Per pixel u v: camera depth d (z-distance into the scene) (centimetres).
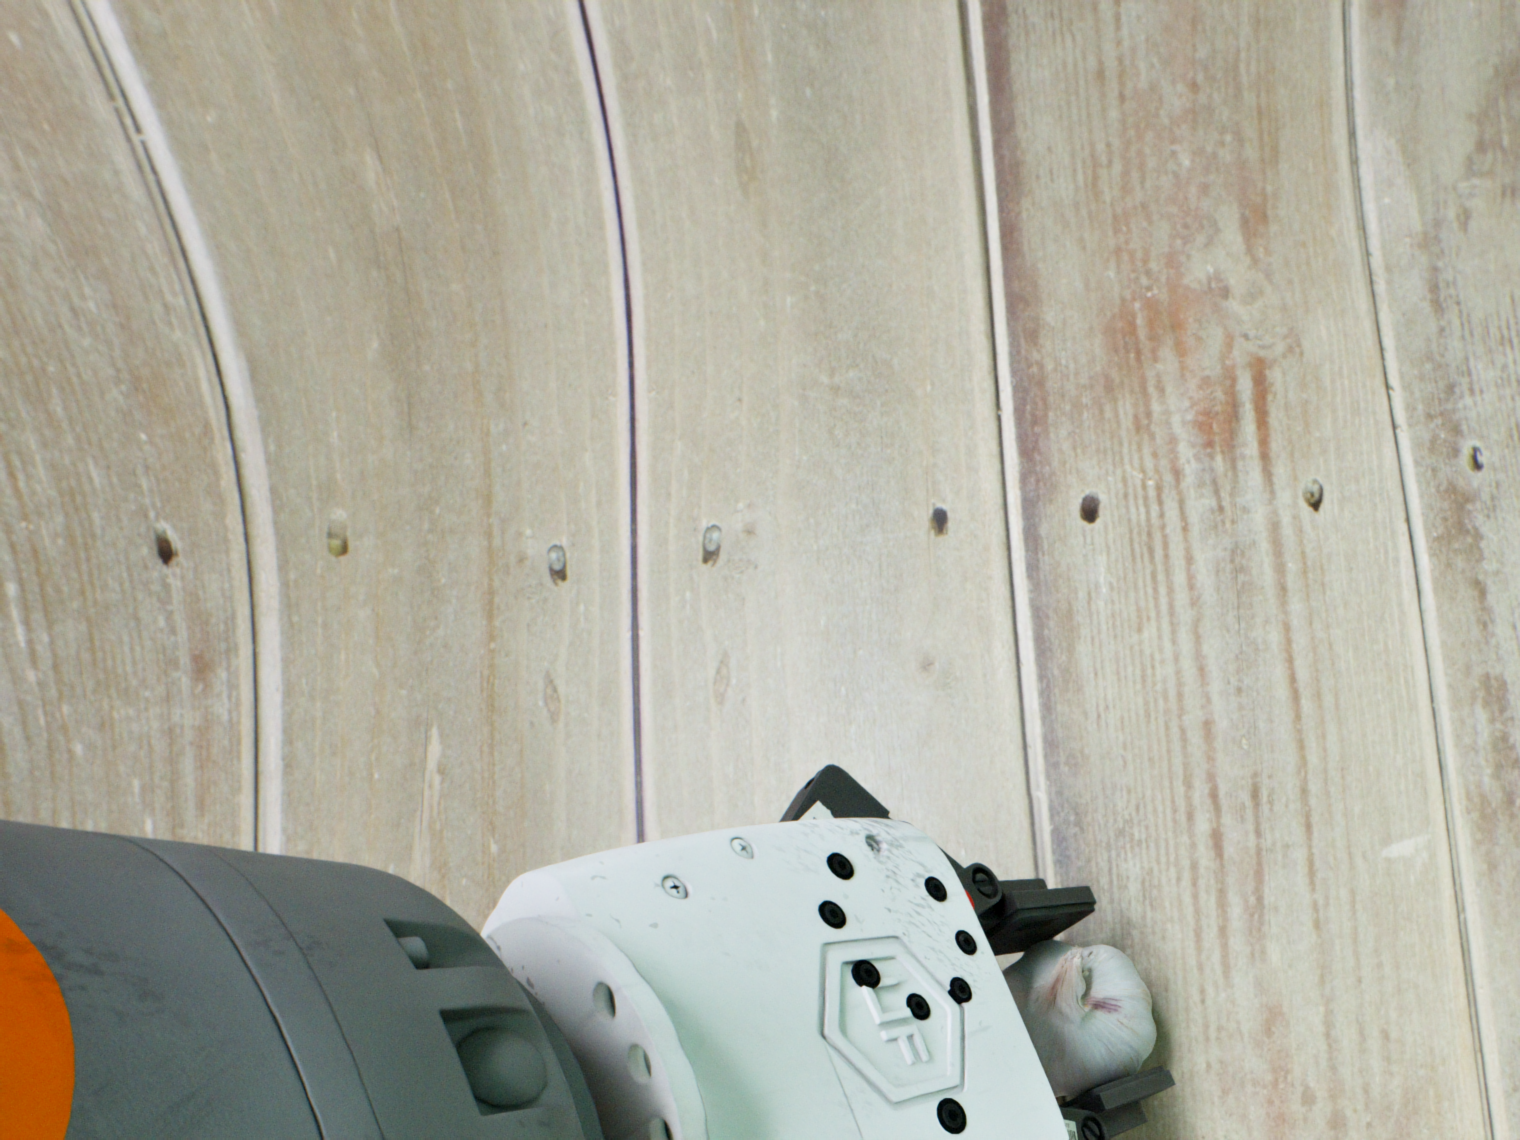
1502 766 36.1
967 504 37.5
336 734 37.0
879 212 39.0
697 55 39.7
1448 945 35.4
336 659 37.3
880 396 38.1
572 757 36.7
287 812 36.7
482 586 37.5
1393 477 37.4
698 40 39.7
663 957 19.4
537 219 39.1
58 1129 10.4
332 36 39.6
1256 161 39.0
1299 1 39.6
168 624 37.5
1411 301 38.2
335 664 37.3
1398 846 35.8
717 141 39.4
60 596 37.6
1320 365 38.0
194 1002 11.7
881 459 37.8
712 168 39.3
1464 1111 34.7
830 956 22.1
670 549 37.5
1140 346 38.2
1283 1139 34.7
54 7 39.5
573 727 36.8
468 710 37.0
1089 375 38.1
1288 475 37.5
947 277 38.6
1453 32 39.3
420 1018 13.7
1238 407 37.8
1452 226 38.5
